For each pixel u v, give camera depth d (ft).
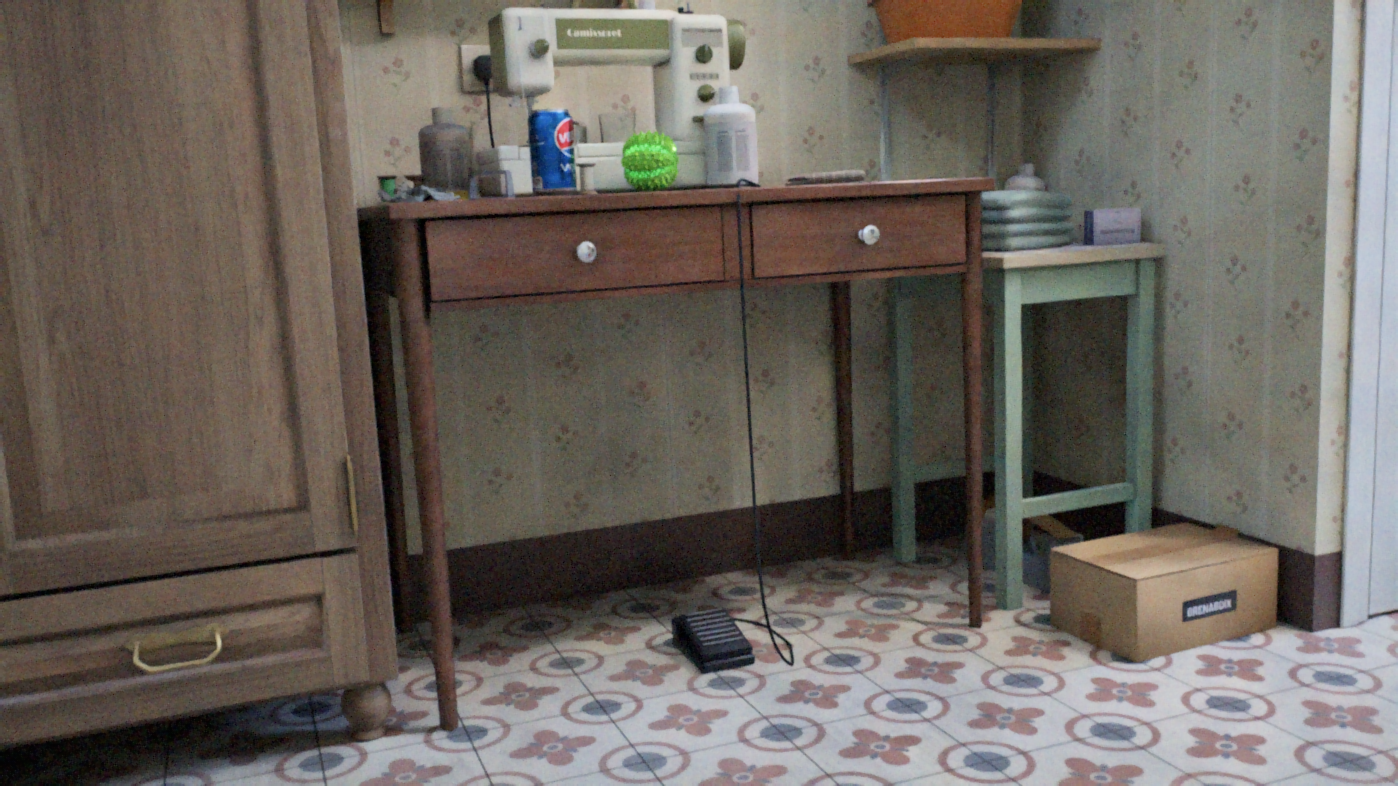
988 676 6.103
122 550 5.081
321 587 5.394
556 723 5.791
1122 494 7.281
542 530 7.510
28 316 4.846
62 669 5.063
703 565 7.933
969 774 5.089
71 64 4.783
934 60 7.785
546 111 5.587
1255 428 6.695
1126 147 7.418
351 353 5.370
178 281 5.025
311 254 5.193
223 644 5.280
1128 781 4.965
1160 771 5.036
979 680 6.059
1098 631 6.406
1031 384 8.264
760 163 7.703
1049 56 7.876
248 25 5.010
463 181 6.428
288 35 5.046
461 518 7.318
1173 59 6.985
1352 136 6.112
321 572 5.385
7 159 4.748
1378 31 6.047
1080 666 6.174
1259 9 6.382
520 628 7.136
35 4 4.713
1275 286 6.468
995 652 6.415
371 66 6.794
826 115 7.822
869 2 7.531
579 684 6.253
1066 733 5.427
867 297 8.103
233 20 4.977
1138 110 7.290
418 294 5.422
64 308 4.888
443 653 5.690
